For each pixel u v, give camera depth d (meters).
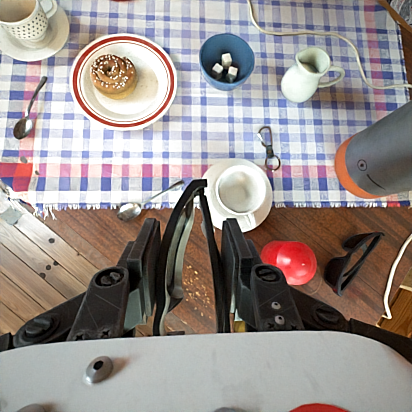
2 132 0.412
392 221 0.450
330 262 0.425
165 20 0.468
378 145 0.345
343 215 0.444
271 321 0.062
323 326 0.068
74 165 0.415
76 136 0.422
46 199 0.403
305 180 0.446
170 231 0.108
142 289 0.086
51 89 0.430
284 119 0.460
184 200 0.112
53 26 0.438
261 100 0.461
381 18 0.511
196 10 0.477
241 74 0.450
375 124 0.371
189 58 0.461
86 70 0.426
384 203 0.452
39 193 0.402
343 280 0.427
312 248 0.430
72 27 0.450
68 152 0.417
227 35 0.420
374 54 0.498
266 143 0.450
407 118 0.301
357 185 0.415
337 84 0.480
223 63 0.437
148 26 0.463
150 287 0.092
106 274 0.081
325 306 0.072
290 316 0.064
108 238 0.403
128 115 0.426
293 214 0.436
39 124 0.419
